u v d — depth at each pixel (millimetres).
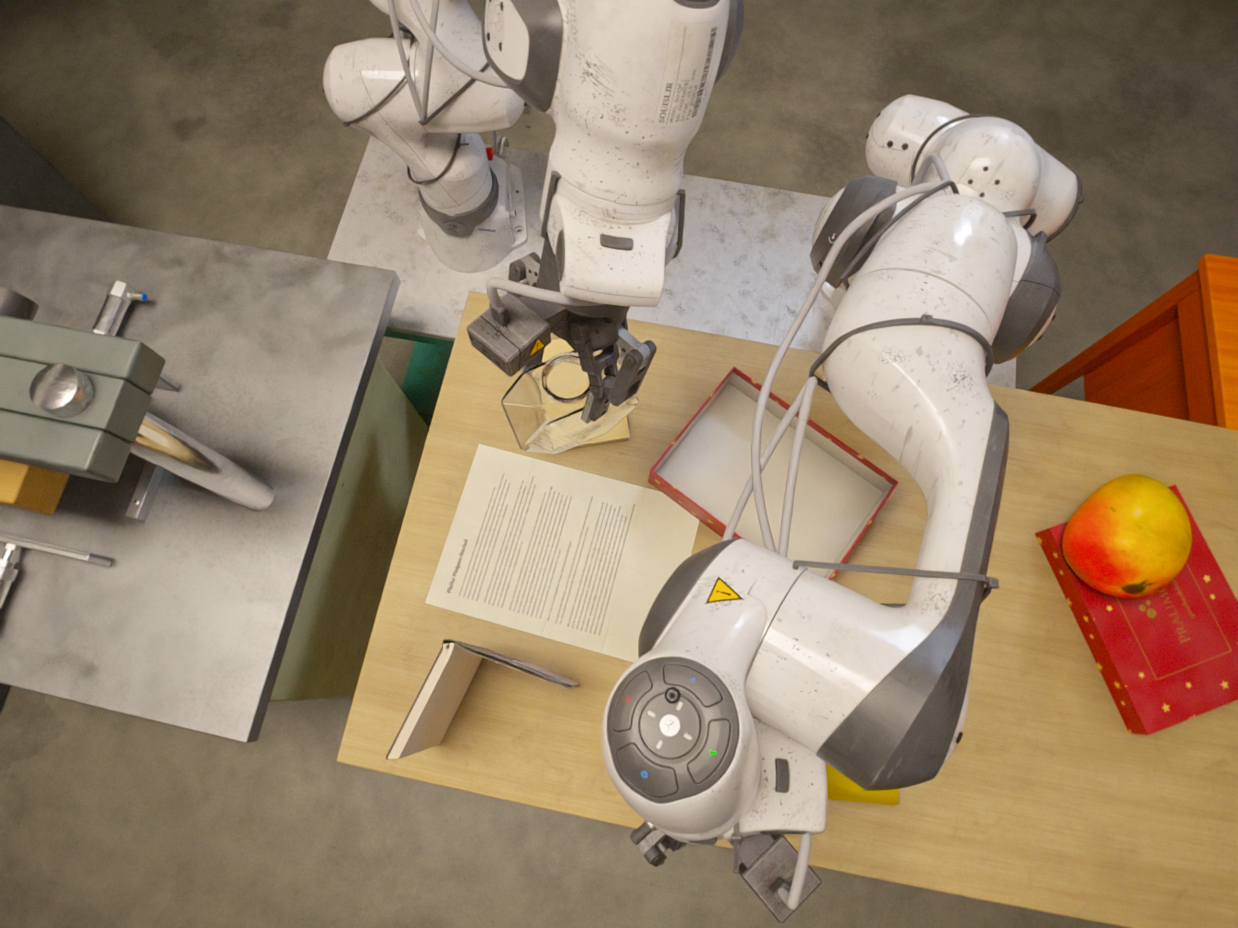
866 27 2276
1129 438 948
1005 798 822
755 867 517
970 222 518
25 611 869
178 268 1007
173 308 989
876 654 396
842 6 2302
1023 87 2206
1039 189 802
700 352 986
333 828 1612
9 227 1030
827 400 965
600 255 452
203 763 1652
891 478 880
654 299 461
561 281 462
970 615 412
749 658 407
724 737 360
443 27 830
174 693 841
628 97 401
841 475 932
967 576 420
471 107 894
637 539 912
